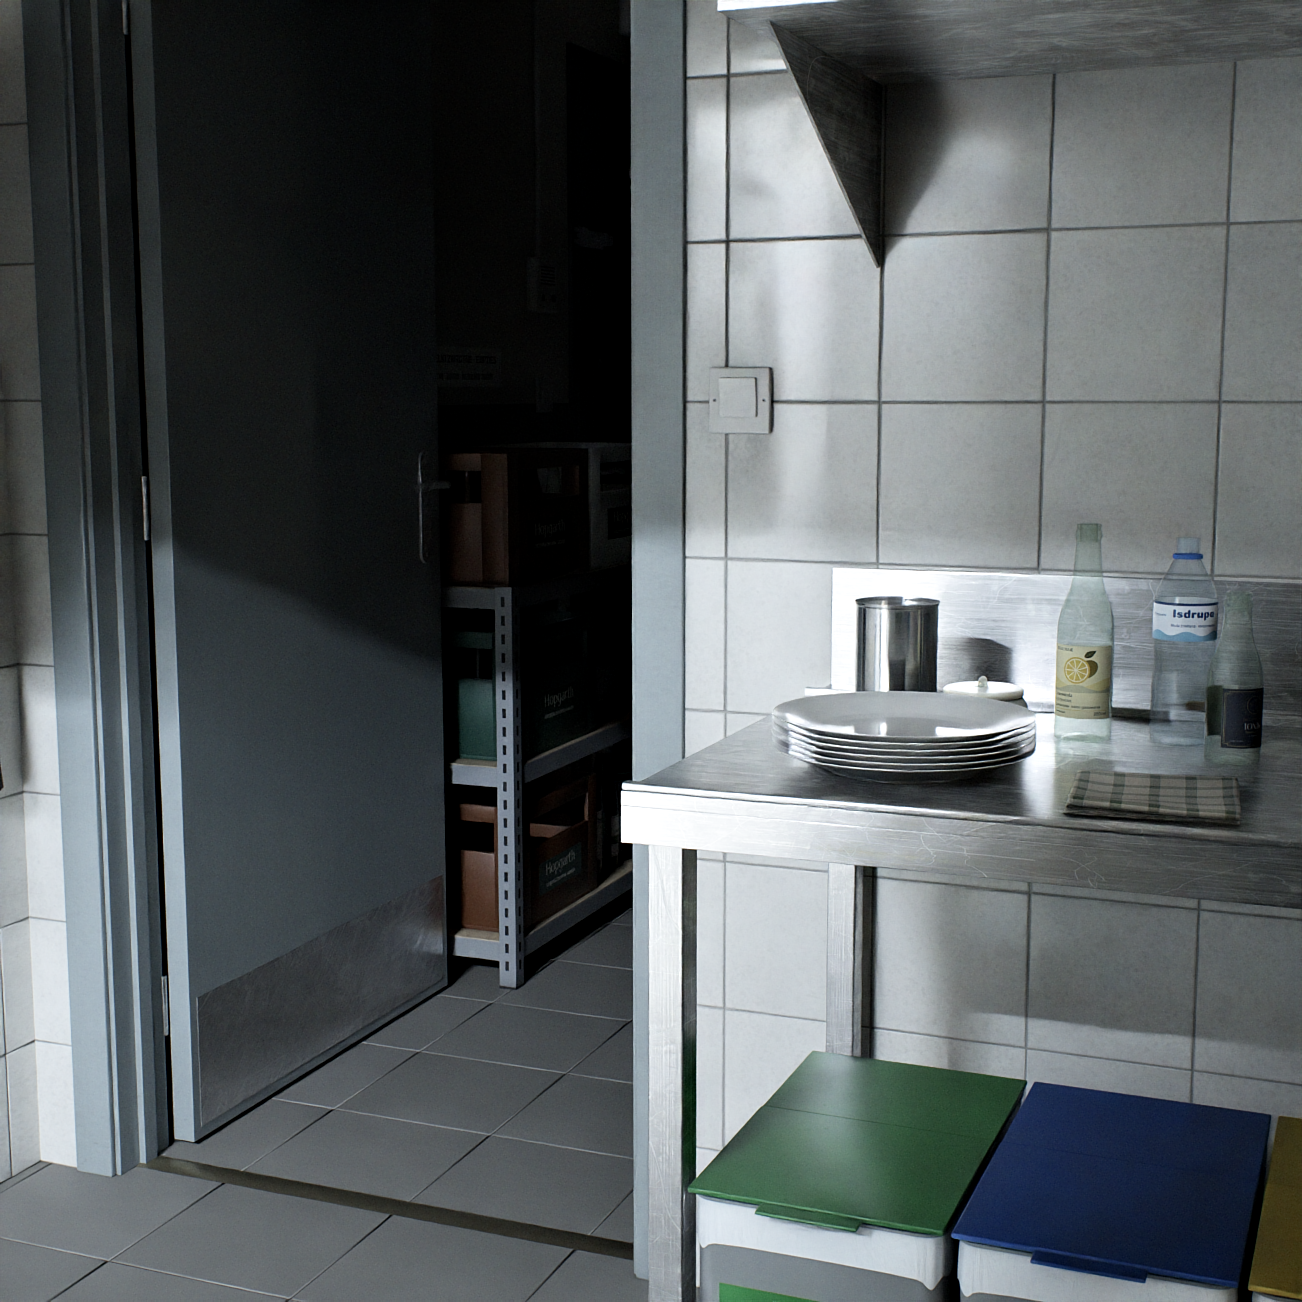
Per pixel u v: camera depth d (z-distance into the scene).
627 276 5.050
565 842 4.071
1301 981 2.207
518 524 3.772
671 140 2.358
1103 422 2.209
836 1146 1.892
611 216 4.929
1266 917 2.215
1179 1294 1.632
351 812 3.450
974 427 2.268
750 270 2.350
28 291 2.780
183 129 2.879
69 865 2.883
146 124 2.821
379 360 3.460
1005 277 2.230
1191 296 2.153
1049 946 2.318
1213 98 2.116
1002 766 1.749
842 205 2.294
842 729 1.844
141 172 2.836
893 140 2.260
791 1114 1.975
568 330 4.706
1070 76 2.172
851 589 2.346
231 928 3.110
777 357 2.351
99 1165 2.940
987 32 1.925
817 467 2.350
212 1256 2.667
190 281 2.914
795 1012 2.460
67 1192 2.881
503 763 3.778
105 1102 2.918
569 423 4.739
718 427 2.383
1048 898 2.310
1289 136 2.091
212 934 3.060
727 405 2.369
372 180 3.404
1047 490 2.244
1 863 2.873
